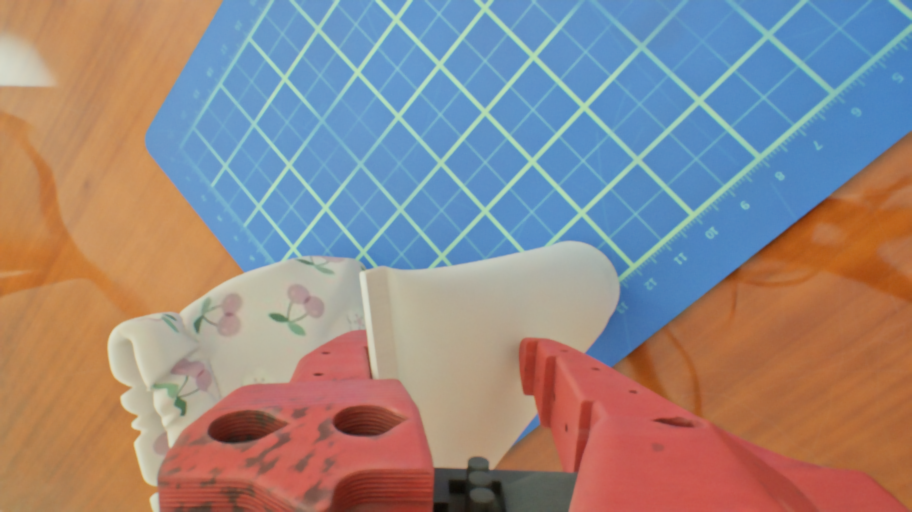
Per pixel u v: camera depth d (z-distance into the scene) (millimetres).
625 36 201
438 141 235
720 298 203
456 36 226
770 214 191
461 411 115
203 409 177
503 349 127
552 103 215
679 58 196
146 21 292
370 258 255
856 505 57
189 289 305
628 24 201
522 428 138
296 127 262
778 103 186
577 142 213
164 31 288
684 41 194
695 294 204
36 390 371
